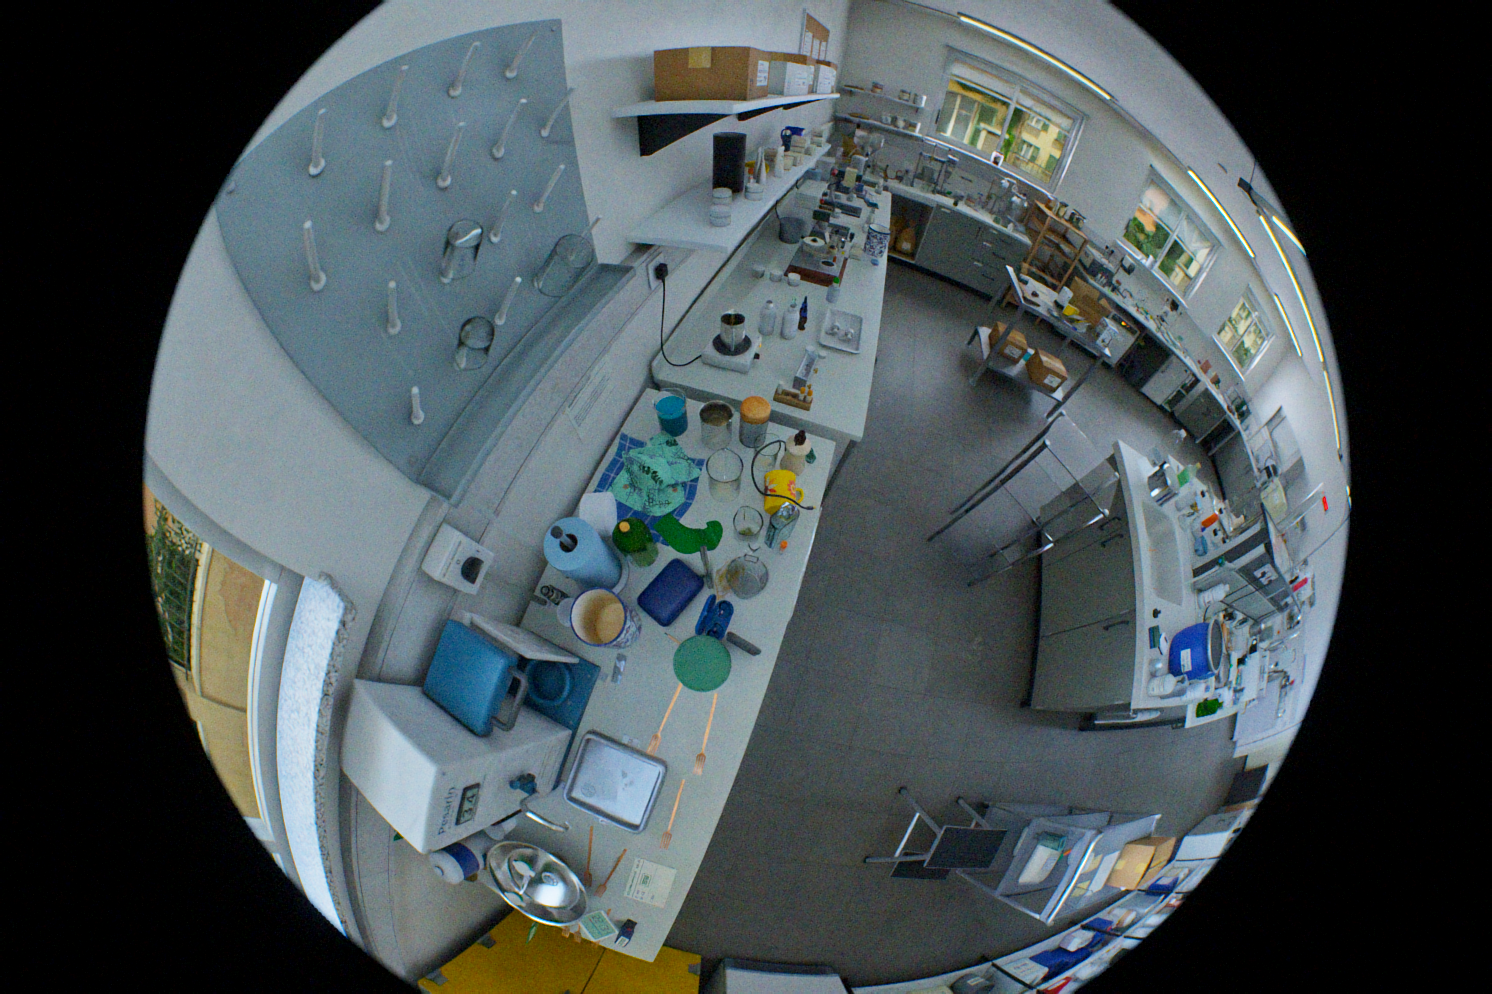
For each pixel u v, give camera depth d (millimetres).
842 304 1496
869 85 2156
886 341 2742
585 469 1022
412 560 438
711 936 877
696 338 1331
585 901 399
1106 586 1189
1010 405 2539
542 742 543
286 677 182
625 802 639
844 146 2618
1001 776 1306
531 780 462
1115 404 2798
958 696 1552
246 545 150
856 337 1384
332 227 153
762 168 917
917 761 1397
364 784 203
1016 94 1512
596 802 629
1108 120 1065
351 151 110
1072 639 1300
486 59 172
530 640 668
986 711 1502
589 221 612
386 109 109
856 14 1390
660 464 1016
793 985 549
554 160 434
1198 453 2731
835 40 1483
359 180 150
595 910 456
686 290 1271
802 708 1537
